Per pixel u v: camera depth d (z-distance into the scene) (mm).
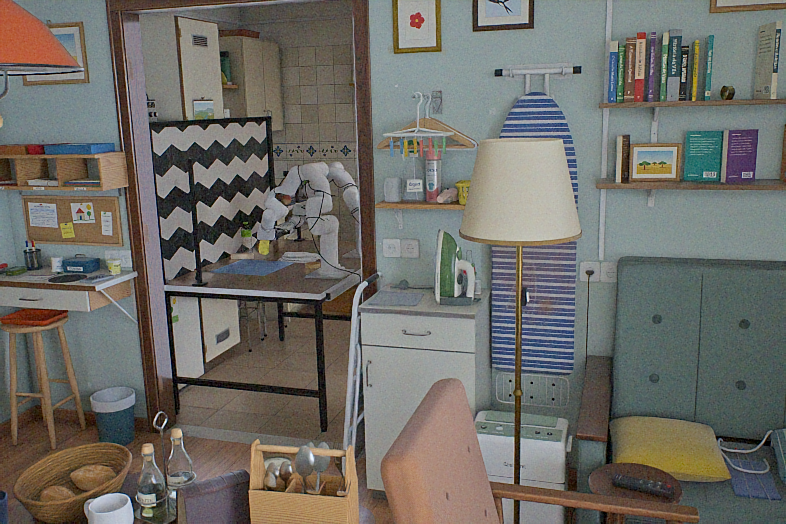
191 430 3845
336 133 5971
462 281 3172
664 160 2722
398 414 2962
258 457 1555
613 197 2916
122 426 3656
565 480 2481
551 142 1943
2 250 3782
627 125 2845
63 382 3828
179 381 3997
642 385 2721
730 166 2642
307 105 5995
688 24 2711
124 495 1578
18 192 3773
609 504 1958
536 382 3168
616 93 2720
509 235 1930
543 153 1930
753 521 2190
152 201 3658
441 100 3032
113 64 3435
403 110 3093
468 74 2983
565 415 3160
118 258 3620
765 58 2528
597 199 2936
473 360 2820
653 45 2590
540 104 2832
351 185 4404
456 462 1772
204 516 1550
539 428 2528
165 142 3906
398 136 2733
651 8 2737
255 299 3743
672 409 2699
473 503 1832
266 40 5775
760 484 2324
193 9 3369
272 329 5557
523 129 2870
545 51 2878
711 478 2297
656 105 2595
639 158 2738
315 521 1505
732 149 2631
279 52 5972
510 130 2886
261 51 5665
